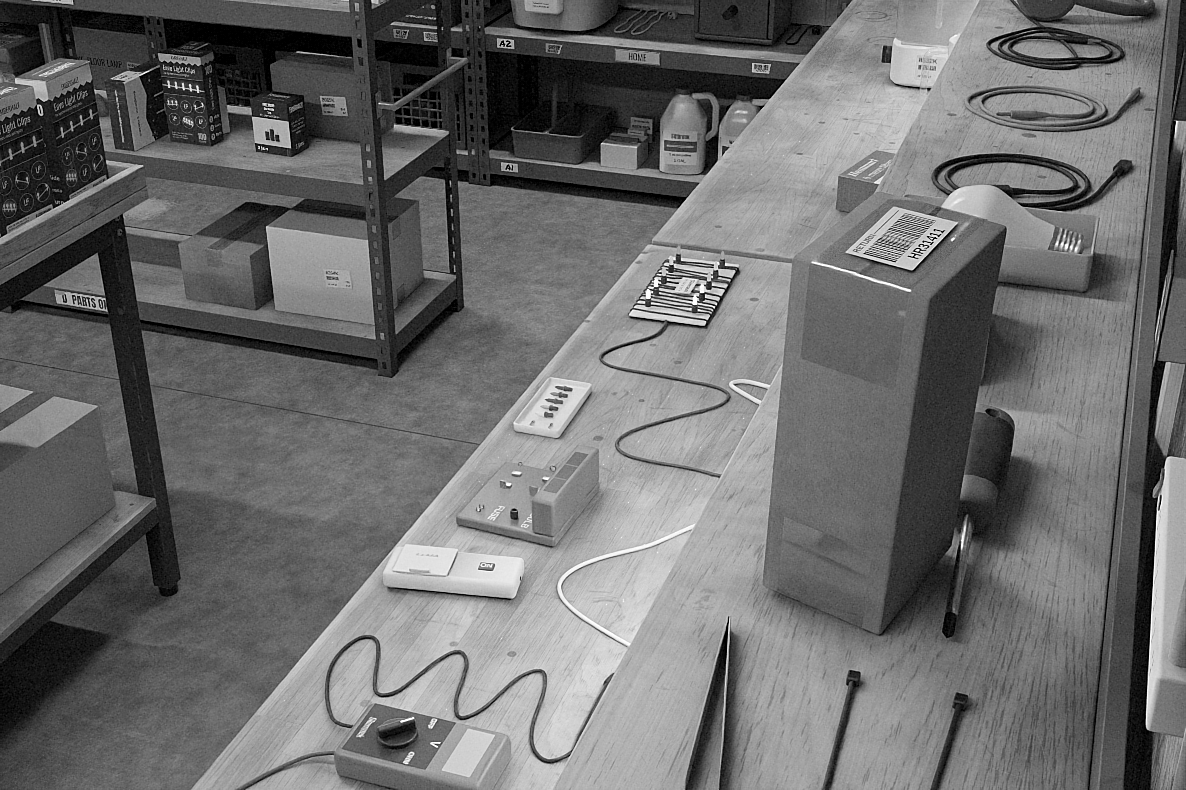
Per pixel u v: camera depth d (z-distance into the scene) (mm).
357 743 1325
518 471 1760
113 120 3910
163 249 4440
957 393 732
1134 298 1110
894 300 664
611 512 1707
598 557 1621
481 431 3690
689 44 4823
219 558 3215
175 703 2802
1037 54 1674
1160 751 1381
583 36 4911
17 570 2725
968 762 676
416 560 1579
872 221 716
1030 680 727
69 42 4370
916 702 712
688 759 678
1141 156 1380
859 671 725
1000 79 1593
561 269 4555
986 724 699
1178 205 2744
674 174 4989
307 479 3496
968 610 776
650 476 1775
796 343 705
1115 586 726
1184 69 2414
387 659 1476
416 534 1669
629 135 5107
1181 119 2449
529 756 1354
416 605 1553
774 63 4654
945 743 684
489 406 3802
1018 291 1121
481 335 4159
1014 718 702
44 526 2770
